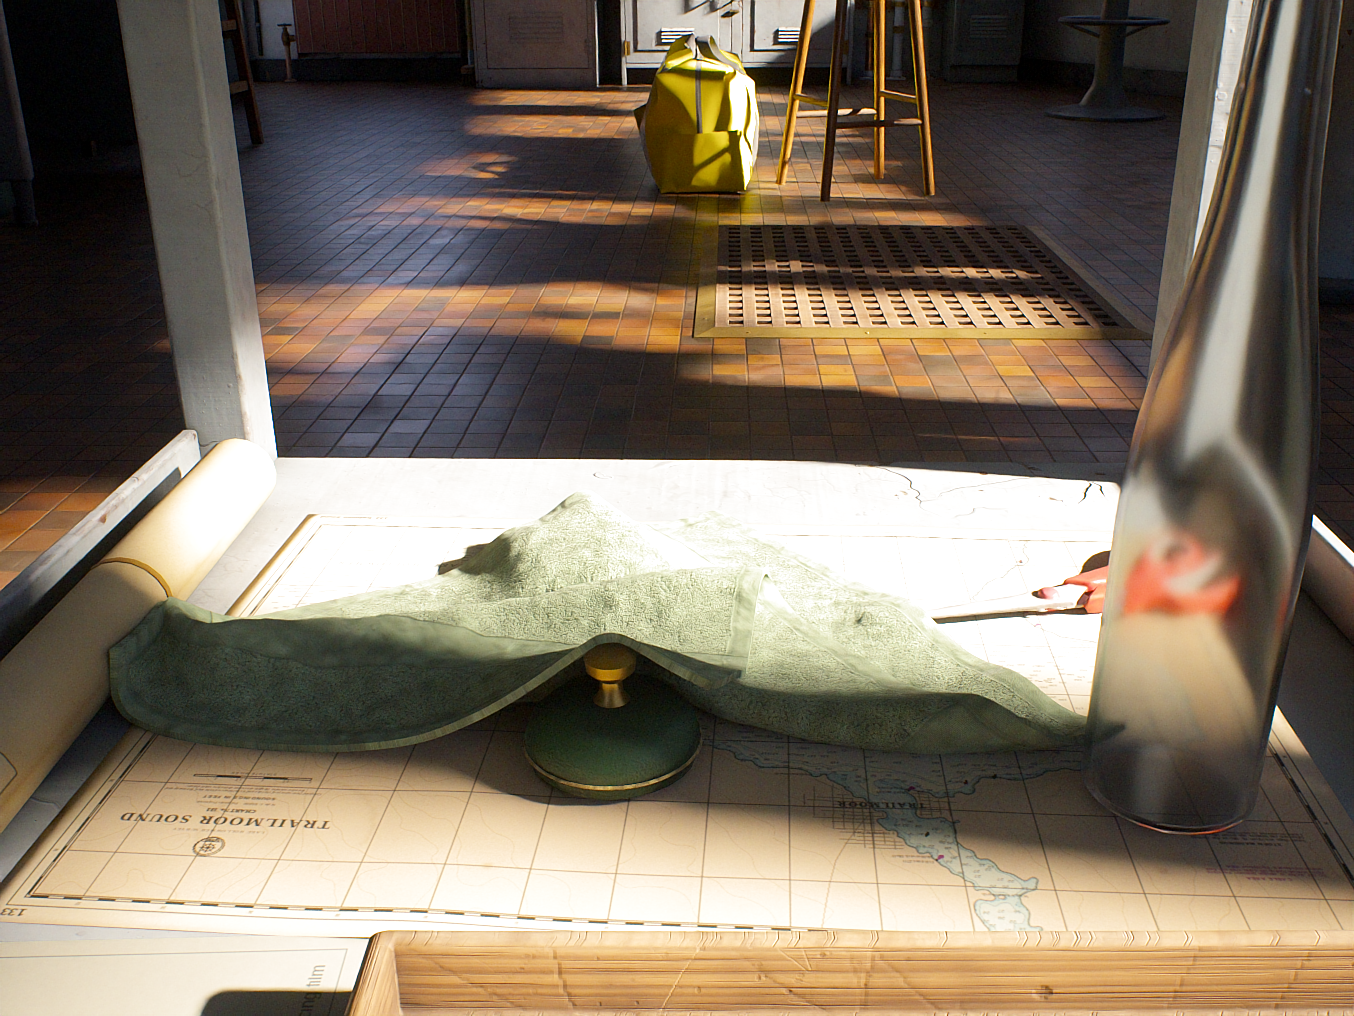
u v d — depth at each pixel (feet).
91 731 1.853
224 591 2.261
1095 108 16.926
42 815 1.670
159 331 7.536
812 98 11.170
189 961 1.424
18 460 5.607
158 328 7.597
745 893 1.523
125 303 8.158
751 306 7.829
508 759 1.777
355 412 6.166
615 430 5.908
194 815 1.668
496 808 1.675
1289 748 1.791
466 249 9.574
